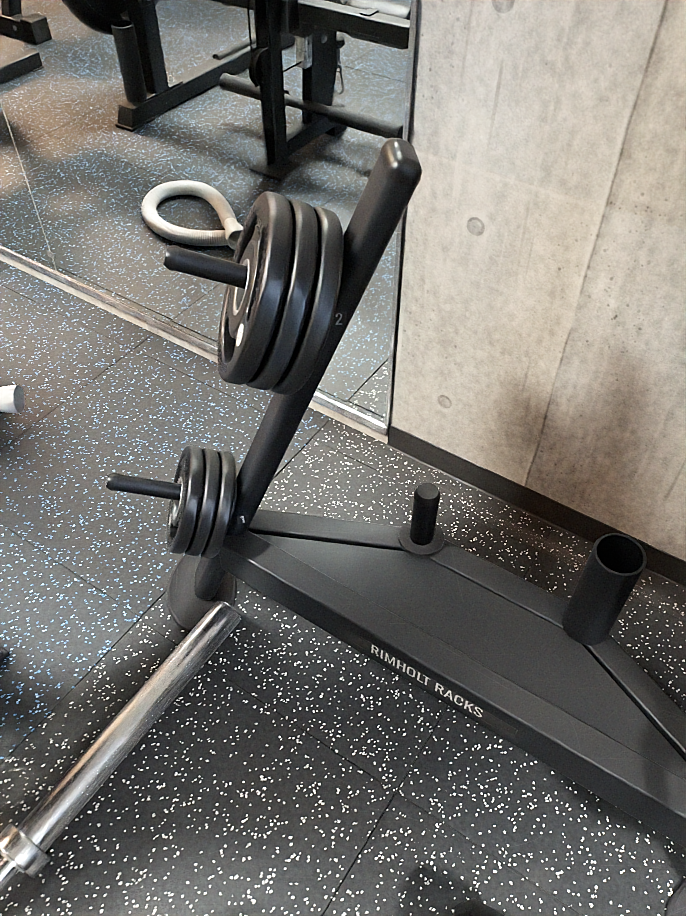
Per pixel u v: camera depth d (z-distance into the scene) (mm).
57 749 1100
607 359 1086
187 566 1306
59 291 1848
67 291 1846
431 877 990
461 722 1129
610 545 933
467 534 1361
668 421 1094
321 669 1186
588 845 1016
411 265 1181
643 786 884
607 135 886
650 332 1019
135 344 1714
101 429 1535
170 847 1013
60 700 1150
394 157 723
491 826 1032
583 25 826
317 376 905
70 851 1009
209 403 1586
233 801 1053
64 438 1517
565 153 929
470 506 1404
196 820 1036
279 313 762
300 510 1397
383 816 1040
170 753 1097
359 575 1083
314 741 1110
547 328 1111
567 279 1040
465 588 1069
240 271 811
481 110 954
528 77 895
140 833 1025
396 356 1332
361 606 1044
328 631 1093
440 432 1395
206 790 1063
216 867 997
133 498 1415
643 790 881
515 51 884
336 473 1457
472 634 1021
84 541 1349
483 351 1210
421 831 1027
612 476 1224
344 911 963
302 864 1000
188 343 1687
